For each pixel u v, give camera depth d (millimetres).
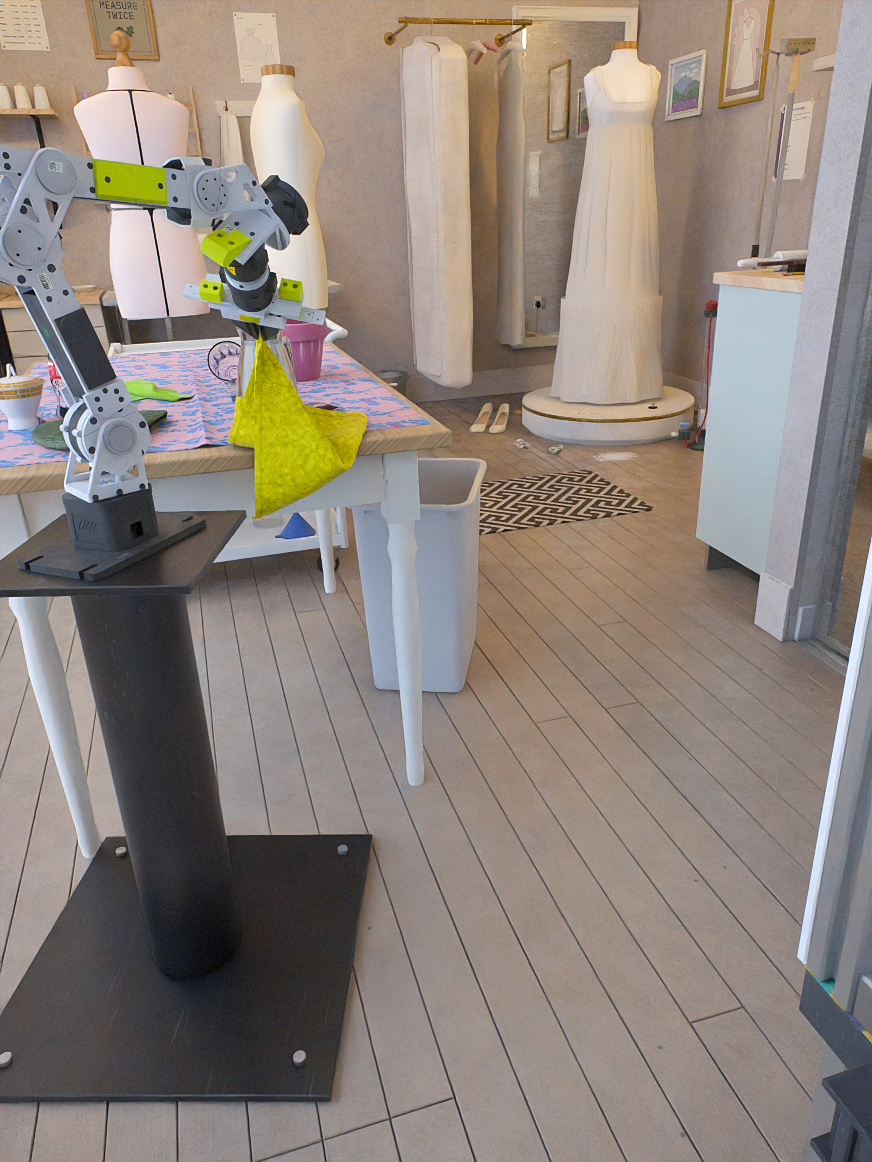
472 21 4273
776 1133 1101
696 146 4489
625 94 3877
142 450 1069
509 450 4187
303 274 3014
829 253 1941
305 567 2893
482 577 2761
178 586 986
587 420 4151
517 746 1891
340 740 1937
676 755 1840
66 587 992
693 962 1345
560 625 2426
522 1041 1228
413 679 1663
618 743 1889
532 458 4040
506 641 2348
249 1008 1278
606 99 3861
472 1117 1131
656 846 1585
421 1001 1295
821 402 2033
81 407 1038
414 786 1773
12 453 1380
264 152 2904
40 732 2014
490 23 4302
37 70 4149
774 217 3584
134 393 1783
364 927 1431
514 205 4555
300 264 2999
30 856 1623
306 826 1670
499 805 1715
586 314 4184
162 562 1053
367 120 4638
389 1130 1119
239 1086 1166
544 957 1362
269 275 1165
